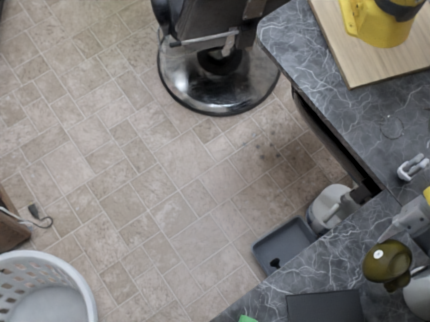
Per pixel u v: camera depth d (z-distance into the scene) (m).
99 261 1.928
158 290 1.895
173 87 2.172
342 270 1.004
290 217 2.006
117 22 2.315
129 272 1.916
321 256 1.013
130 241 1.958
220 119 2.152
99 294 1.885
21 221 1.866
